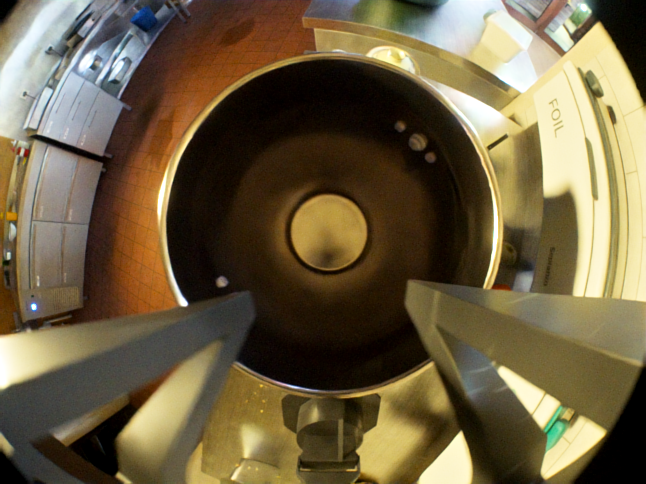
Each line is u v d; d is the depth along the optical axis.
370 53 0.290
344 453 0.232
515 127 0.312
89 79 1.022
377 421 0.335
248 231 0.235
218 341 0.055
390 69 0.105
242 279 0.194
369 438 0.344
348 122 0.178
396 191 0.224
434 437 0.319
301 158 0.243
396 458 0.329
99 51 1.054
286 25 1.344
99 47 1.072
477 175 0.105
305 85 0.137
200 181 0.151
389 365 0.114
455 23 0.328
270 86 0.130
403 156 0.177
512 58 0.271
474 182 0.110
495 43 0.277
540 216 0.262
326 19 0.381
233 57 1.395
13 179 0.730
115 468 1.421
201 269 0.150
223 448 0.391
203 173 0.151
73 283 1.308
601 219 0.073
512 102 0.354
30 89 0.557
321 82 0.134
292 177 0.276
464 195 0.124
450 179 0.135
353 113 0.164
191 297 0.127
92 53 1.038
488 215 0.101
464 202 0.125
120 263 1.492
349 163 0.252
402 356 0.115
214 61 1.420
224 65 1.403
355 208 0.358
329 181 0.319
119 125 1.563
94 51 1.046
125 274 1.480
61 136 0.895
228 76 1.391
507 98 0.359
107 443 1.680
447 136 0.116
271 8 1.375
